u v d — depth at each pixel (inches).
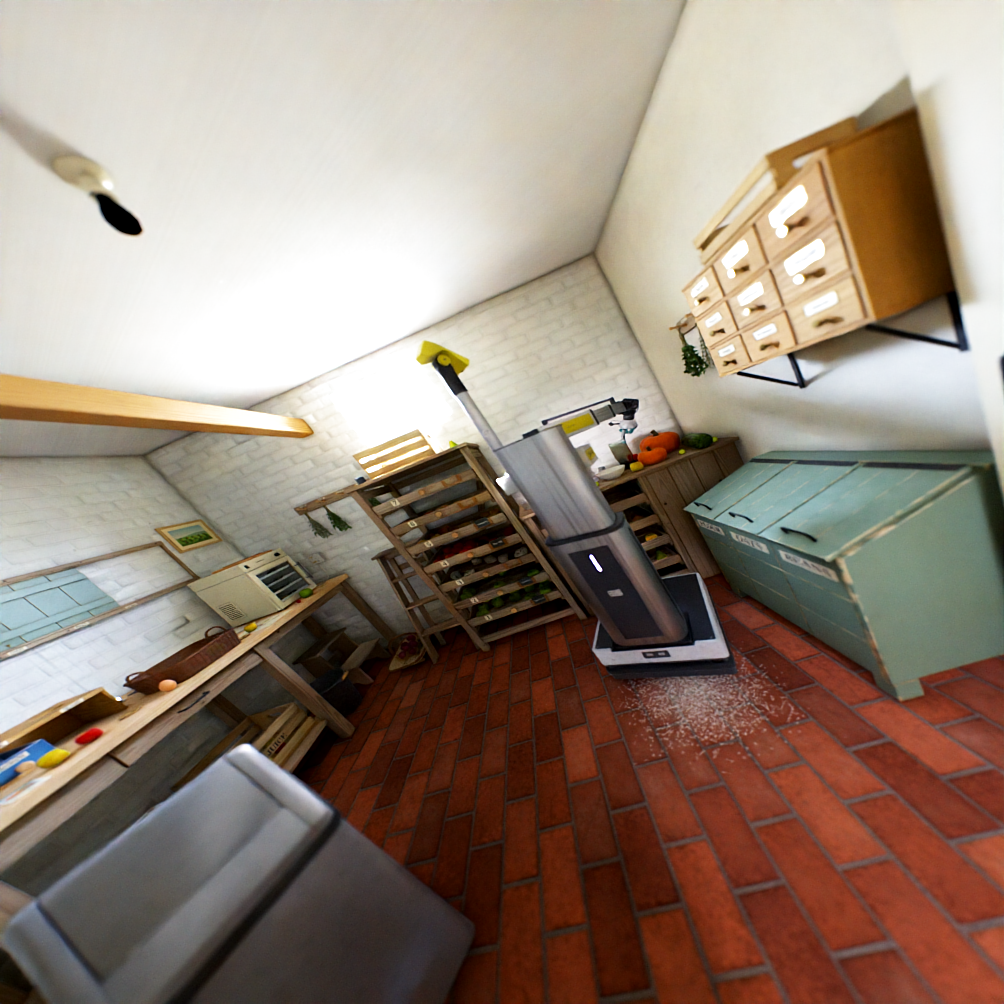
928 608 35.14
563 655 70.87
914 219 25.38
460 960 31.53
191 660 55.04
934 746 34.14
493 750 54.28
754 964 25.85
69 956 20.07
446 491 91.63
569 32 31.93
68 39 21.63
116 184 29.95
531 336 80.07
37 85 22.94
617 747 46.81
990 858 26.42
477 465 69.30
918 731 35.81
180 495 91.01
